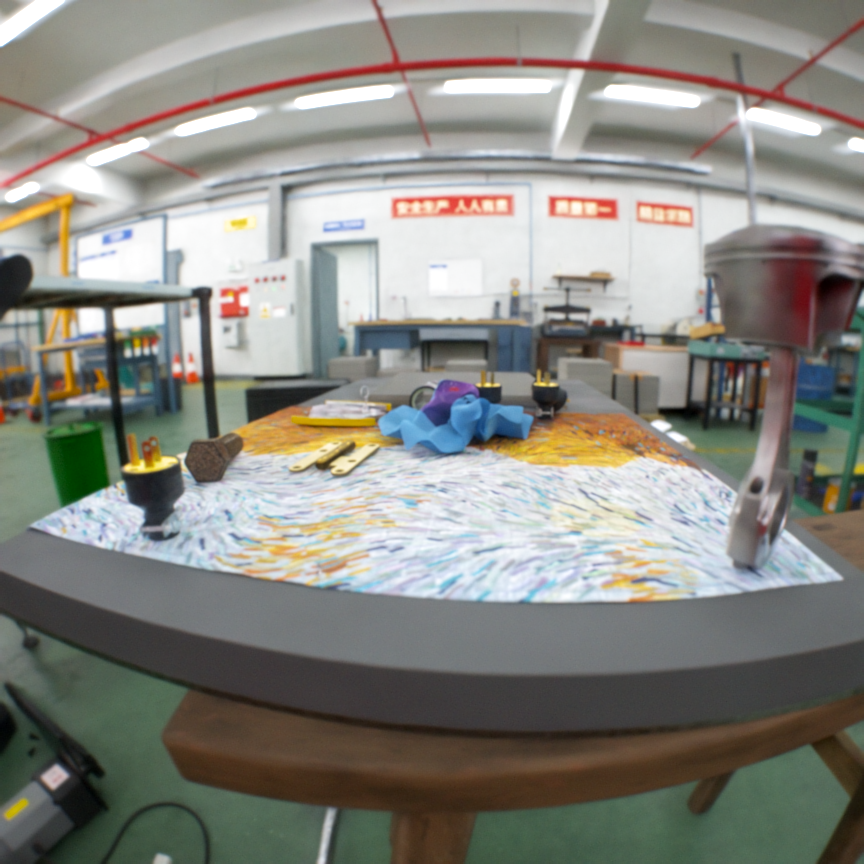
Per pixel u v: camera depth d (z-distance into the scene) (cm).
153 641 16.9
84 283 104.2
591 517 28.8
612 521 28.1
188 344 678.1
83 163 473.4
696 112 434.4
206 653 16.5
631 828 51.1
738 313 17.0
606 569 22.1
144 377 691.9
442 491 34.0
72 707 65.1
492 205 590.8
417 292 628.2
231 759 14.6
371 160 570.9
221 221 628.8
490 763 15.0
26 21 166.9
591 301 607.5
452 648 16.7
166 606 17.9
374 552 24.4
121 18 223.3
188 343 677.7
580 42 314.7
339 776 14.6
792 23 222.8
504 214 592.1
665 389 379.5
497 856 48.9
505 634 17.5
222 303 656.5
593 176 552.5
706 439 298.3
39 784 39.0
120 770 54.5
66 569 19.4
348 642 16.8
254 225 625.6
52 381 611.6
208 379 170.4
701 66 333.6
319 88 422.7
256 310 625.4
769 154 503.5
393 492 33.7
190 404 450.9
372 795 14.9
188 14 248.4
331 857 47.2
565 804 15.3
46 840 32.7
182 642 16.6
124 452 184.1
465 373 101.9
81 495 157.9
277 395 247.9
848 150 412.0
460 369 332.2
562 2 254.1
